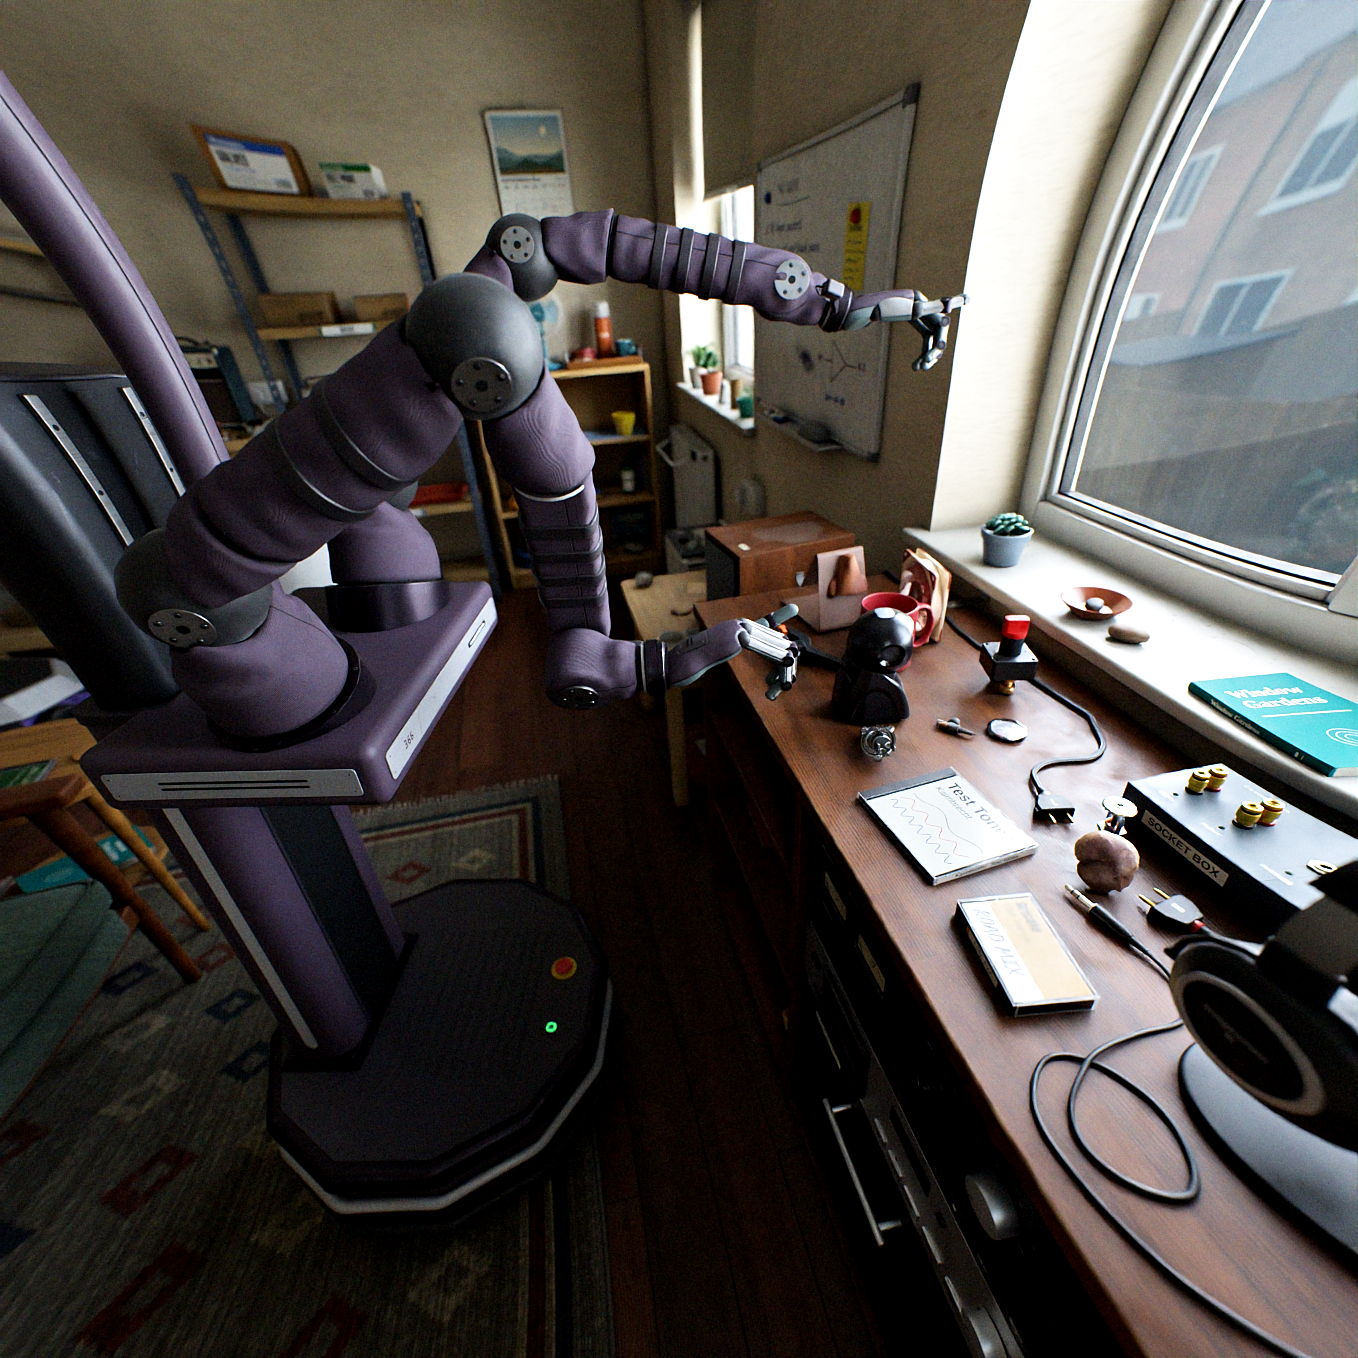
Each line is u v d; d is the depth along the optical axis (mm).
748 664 1088
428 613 970
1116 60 1049
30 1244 1326
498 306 484
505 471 581
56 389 734
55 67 2714
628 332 3358
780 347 1925
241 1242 1249
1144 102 1053
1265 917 625
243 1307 1190
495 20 2768
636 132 2980
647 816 2061
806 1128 1198
